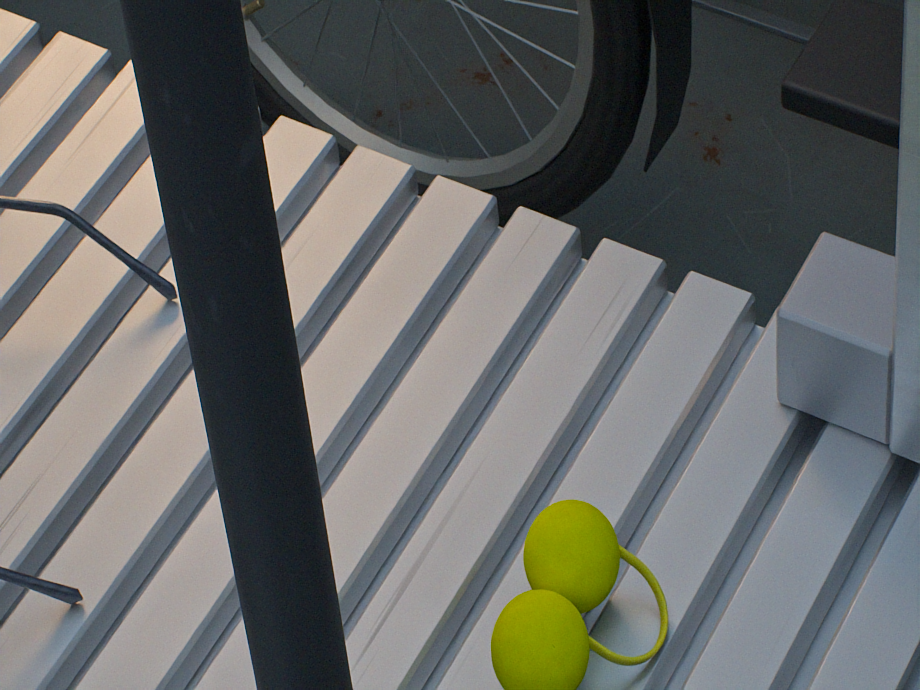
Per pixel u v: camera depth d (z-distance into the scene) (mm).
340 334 880
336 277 899
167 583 820
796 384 833
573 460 839
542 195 2087
